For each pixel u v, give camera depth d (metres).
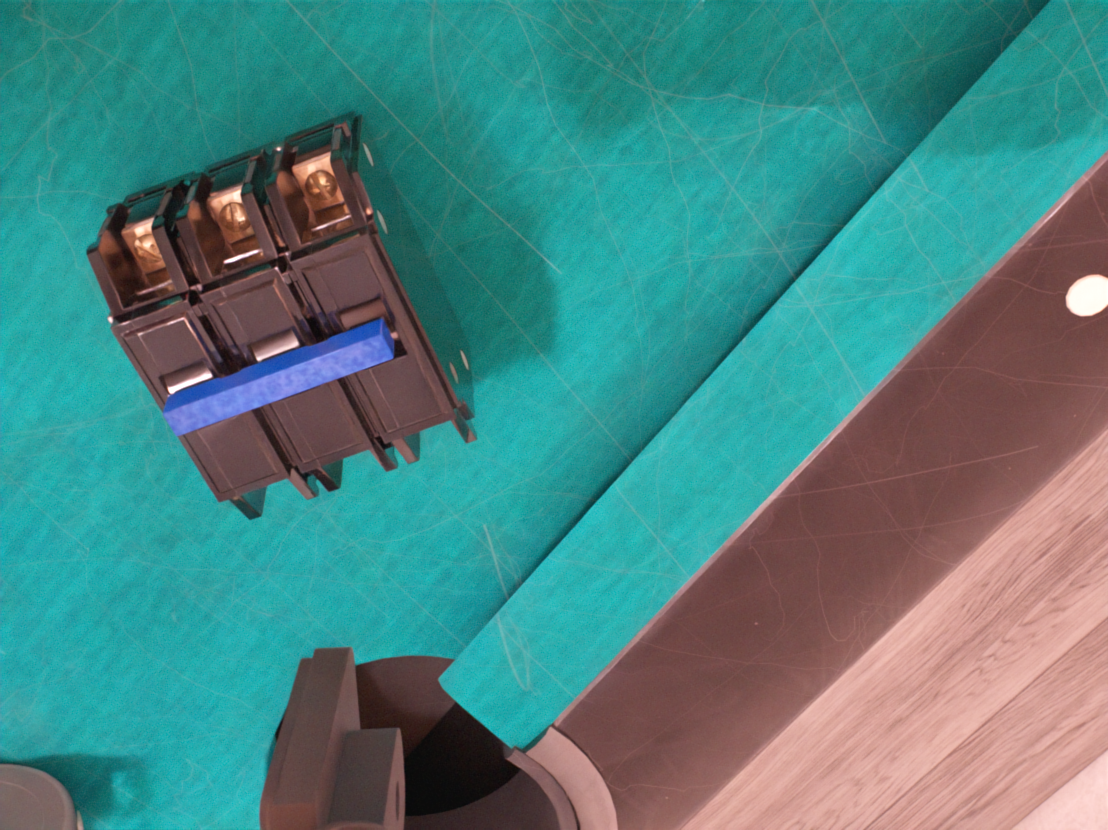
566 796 0.496
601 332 0.451
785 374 0.418
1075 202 0.398
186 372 0.376
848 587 0.462
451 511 0.481
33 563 0.477
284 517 0.476
